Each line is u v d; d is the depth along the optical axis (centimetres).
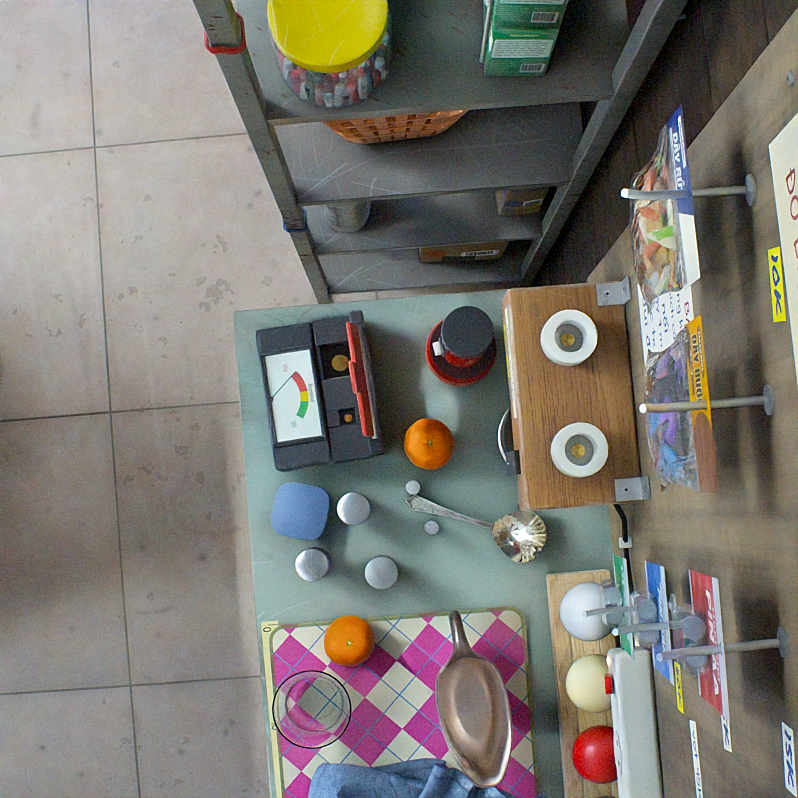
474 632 149.7
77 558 230.3
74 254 234.4
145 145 235.9
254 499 151.2
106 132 236.1
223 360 232.9
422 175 149.0
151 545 230.4
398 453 151.6
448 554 150.8
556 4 100.6
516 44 109.0
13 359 232.9
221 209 235.0
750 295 82.4
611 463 125.5
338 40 106.1
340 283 211.7
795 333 73.5
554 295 126.8
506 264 211.9
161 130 236.1
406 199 179.2
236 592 229.8
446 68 117.2
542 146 149.3
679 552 110.8
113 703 228.3
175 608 229.6
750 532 87.1
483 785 138.2
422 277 211.8
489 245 198.4
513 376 127.0
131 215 234.9
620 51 117.4
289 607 150.3
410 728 148.9
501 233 178.9
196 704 228.3
